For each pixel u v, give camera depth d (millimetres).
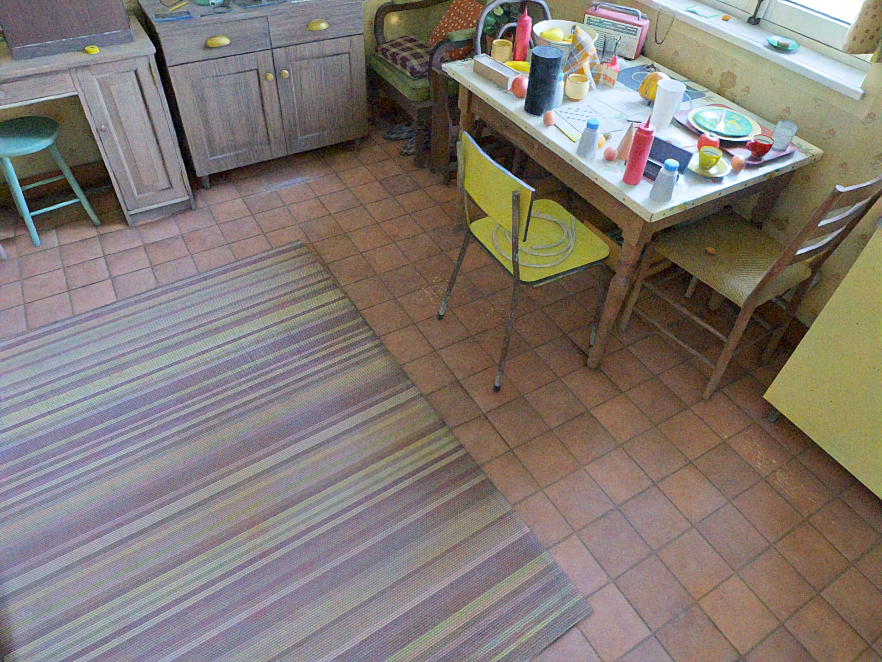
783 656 1544
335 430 1978
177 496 1786
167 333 2248
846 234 1845
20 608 1539
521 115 2009
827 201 1519
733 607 1630
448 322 2362
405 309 2404
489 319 2384
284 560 1666
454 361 2221
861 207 1723
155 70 2349
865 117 1848
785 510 1845
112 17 2216
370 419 2014
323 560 1672
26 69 2103
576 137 1918
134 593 1583
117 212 2780
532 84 1940
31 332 2221
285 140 2939
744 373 2239
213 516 1747
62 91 2226
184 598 1580
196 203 2855
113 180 2539
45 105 2621
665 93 1896
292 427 1979
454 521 1771
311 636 1530
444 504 1808
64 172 2507
